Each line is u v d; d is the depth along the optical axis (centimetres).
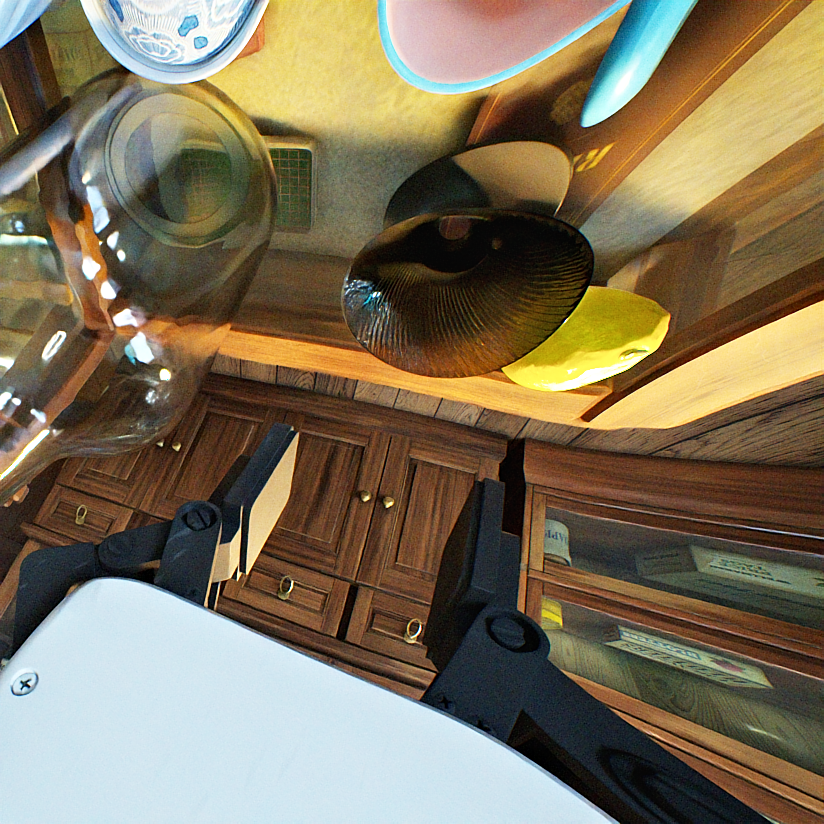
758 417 122.3
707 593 136.6
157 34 22.2
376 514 142.5
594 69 36.4
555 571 124.0
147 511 158.6
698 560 131.9
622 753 8.1
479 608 9.8
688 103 37.2
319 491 150.5
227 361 178.6
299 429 164.2
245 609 134.4
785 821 103.1
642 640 125.0
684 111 37.4
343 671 8.4
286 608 133.2
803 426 122.8
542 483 136.6
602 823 6.6
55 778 7.1
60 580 12.1
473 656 8.7
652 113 37.4
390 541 137.5
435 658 10.6
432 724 7.3
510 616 9.3
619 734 8.2
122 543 12.4
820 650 113.8
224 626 9.1
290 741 7.2
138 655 8.7
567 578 122.7
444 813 6.3
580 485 133.7
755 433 125.4
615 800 7.8
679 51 36.0
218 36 22.3
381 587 131.0
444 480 143.9
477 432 150.5
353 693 7.8
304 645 133.3
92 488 168.0
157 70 24.9
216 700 7.9
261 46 40.2
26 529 163.5
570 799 6.7
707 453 131.4
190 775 6.9
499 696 8.1
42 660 8.9
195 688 8.1
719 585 132.8
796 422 122.3
